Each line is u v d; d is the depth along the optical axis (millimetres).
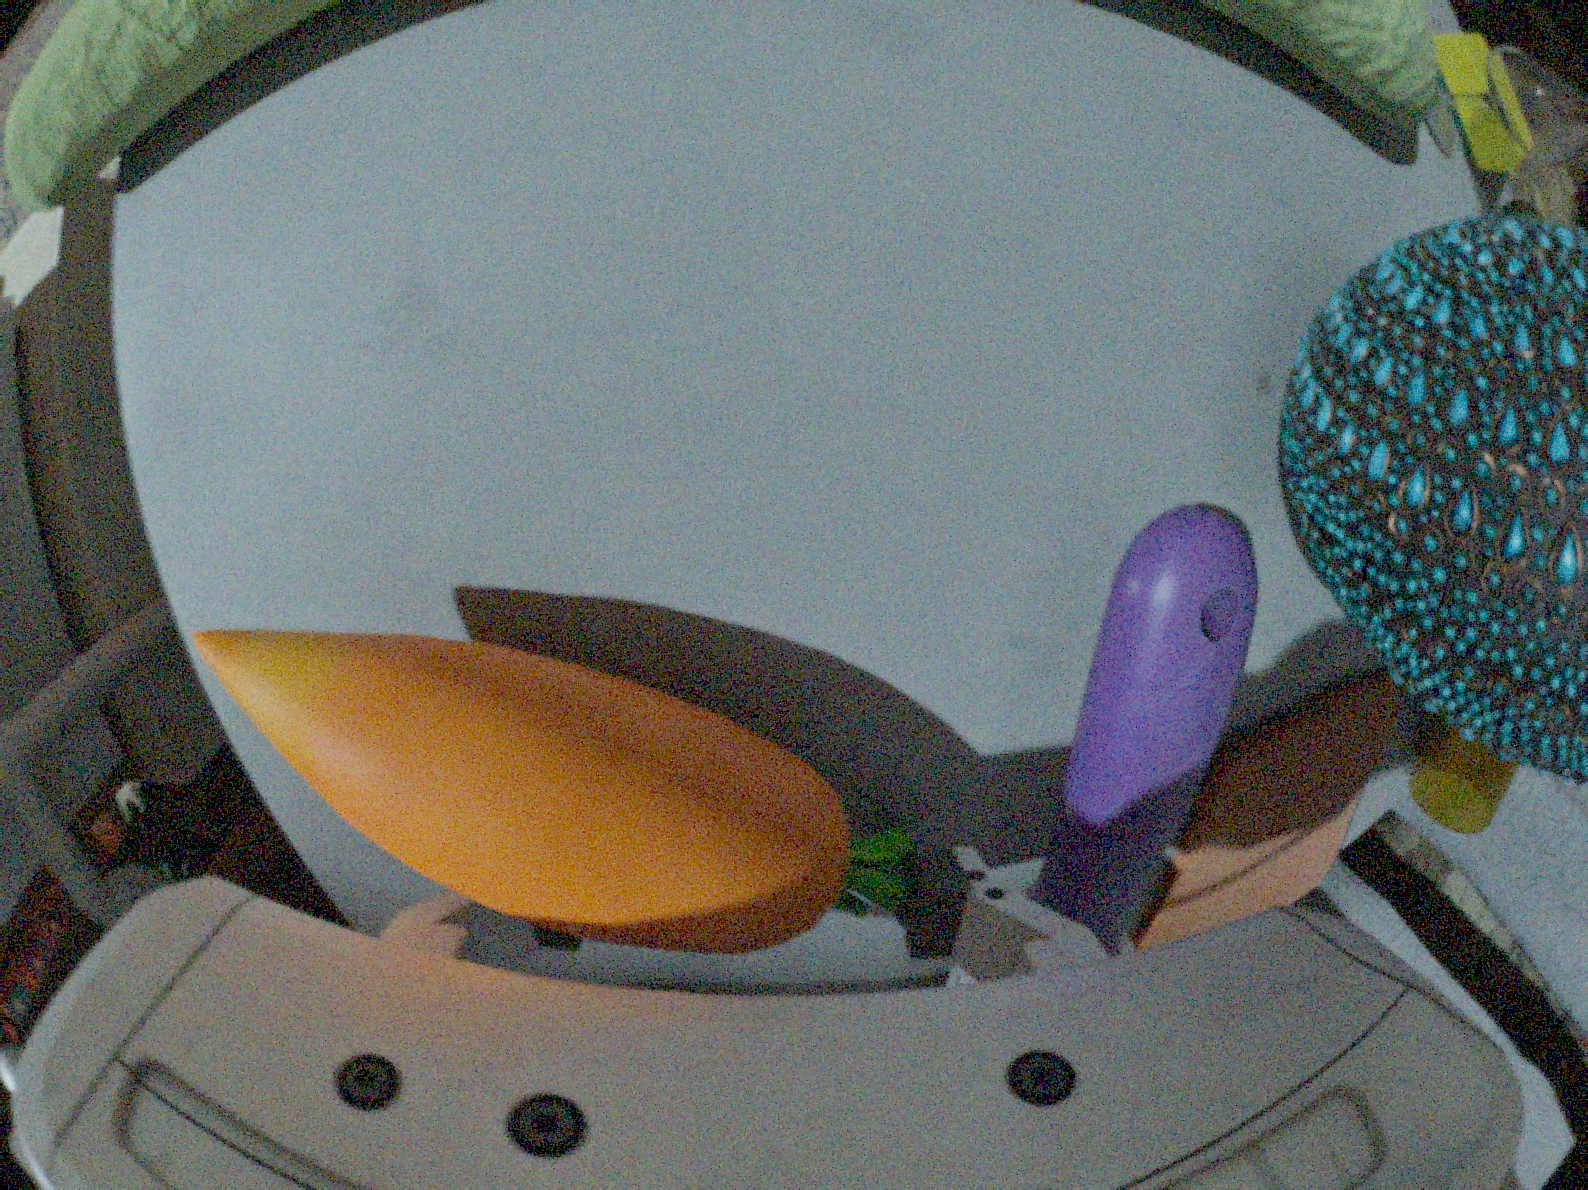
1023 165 79
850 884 104
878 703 114
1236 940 62
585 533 92
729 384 87
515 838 63
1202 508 82
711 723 89
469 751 63
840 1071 50
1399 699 170
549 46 59
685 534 95
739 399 88
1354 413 62
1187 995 54
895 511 100
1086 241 85
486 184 67
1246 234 87
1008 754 127
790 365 87
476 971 59
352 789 58
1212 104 74
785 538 98
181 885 51
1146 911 179
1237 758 143
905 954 154
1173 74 71
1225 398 102
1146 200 83
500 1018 52
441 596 91
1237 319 95
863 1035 56
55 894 832
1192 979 57
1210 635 80
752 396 88
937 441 96
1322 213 86
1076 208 83
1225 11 55
